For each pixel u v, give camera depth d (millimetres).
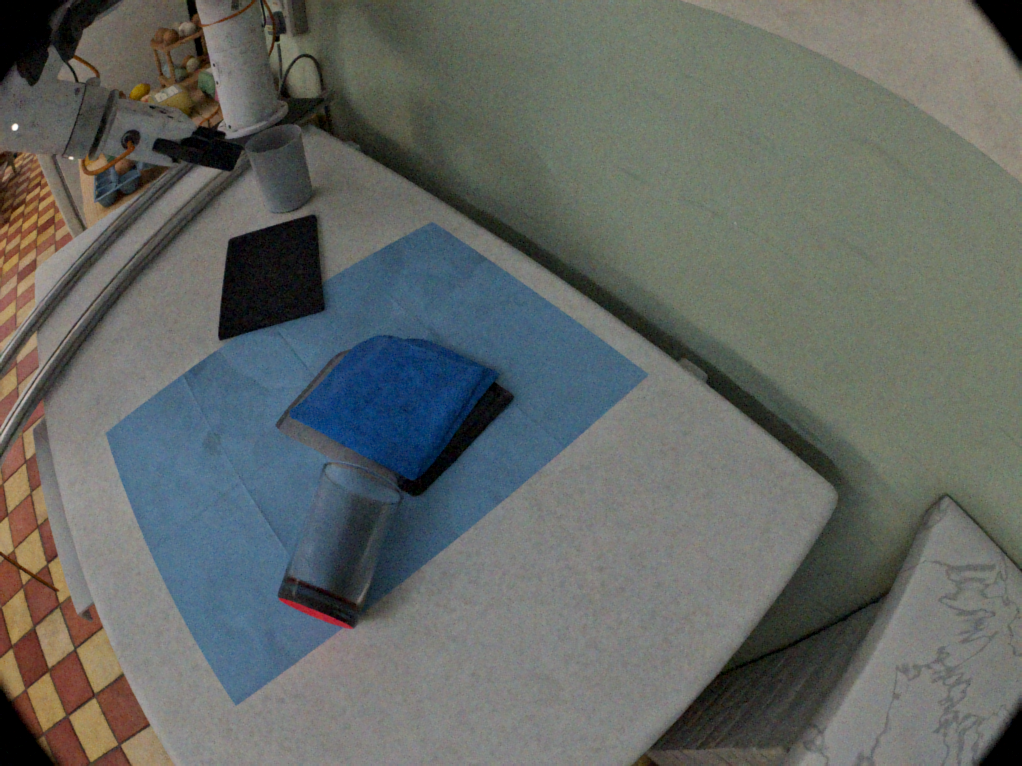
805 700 458
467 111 615
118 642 294
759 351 497
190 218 611
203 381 449
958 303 298
